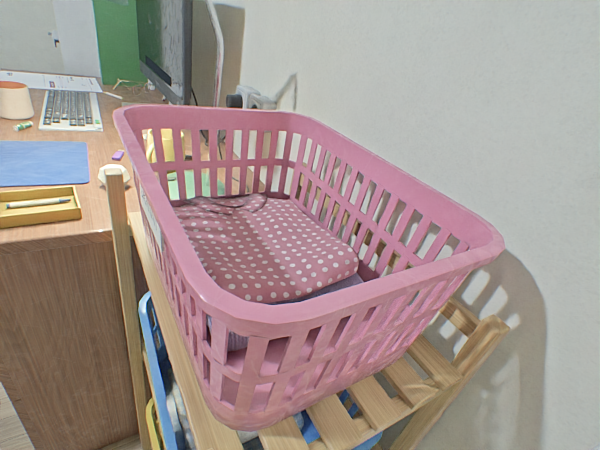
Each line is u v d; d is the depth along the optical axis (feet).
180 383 1.086
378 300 0.718
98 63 4.547
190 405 1.033
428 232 1.534
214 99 2.061
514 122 1.165
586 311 1.064
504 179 1.220
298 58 2.212
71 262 1.951
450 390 1.396
